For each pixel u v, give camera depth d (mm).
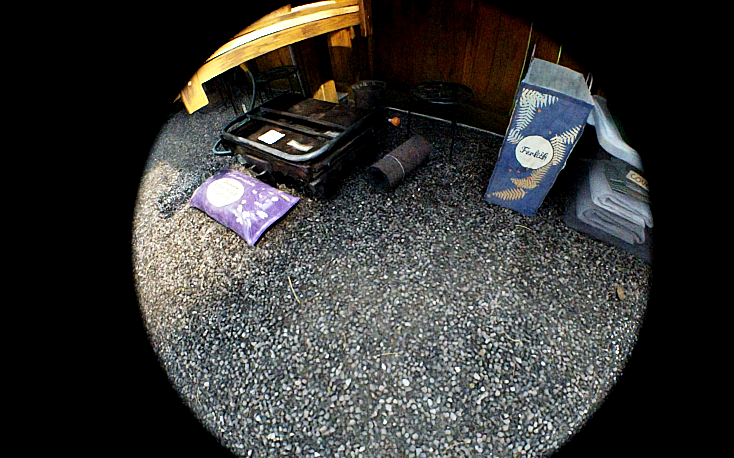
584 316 576
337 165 765
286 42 481
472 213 811
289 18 449
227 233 803
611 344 525
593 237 734
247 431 448
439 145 1083
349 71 1314
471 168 973
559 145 576
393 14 957
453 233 767
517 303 610
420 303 626
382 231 785
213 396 486
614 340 530
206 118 1501
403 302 629
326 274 688
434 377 519
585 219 757
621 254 685
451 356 542
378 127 900
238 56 405
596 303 597
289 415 471
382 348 558
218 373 524
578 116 499
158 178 1072
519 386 492
